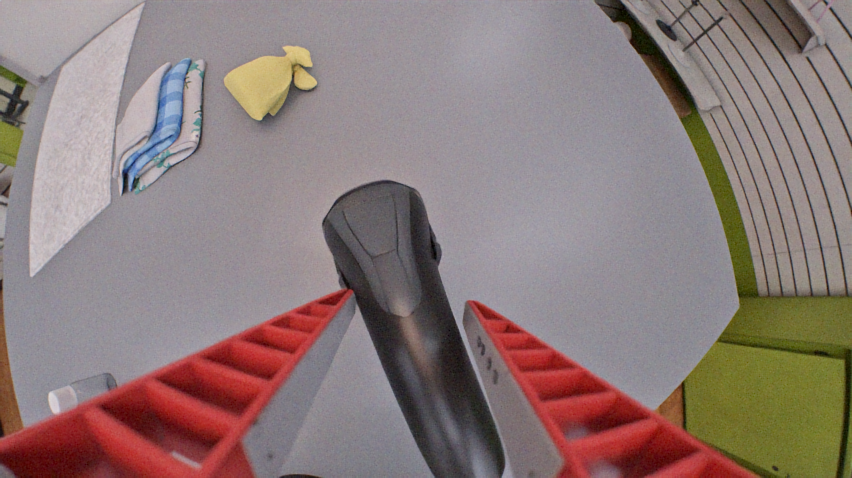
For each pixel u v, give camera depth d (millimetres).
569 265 277
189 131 250
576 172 299
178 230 247
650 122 336
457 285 264
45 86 257
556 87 323
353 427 229
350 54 304
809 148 375
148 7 316
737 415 588
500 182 287
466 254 270
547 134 305
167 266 238
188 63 267
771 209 603
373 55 306
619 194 301
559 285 272
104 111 258
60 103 251
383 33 315
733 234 847
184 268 240
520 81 317
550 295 269
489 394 65
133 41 294
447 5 339
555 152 301
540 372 55
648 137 329
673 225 304
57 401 106
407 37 317
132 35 293
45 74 254
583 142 309
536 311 265
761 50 420
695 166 335
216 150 268
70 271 211
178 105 241
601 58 352
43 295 192
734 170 762
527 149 298
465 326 107
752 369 548
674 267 292
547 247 278
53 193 221
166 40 297
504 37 333
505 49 327
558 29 354
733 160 753
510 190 286
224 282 243
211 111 276
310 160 274
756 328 587
